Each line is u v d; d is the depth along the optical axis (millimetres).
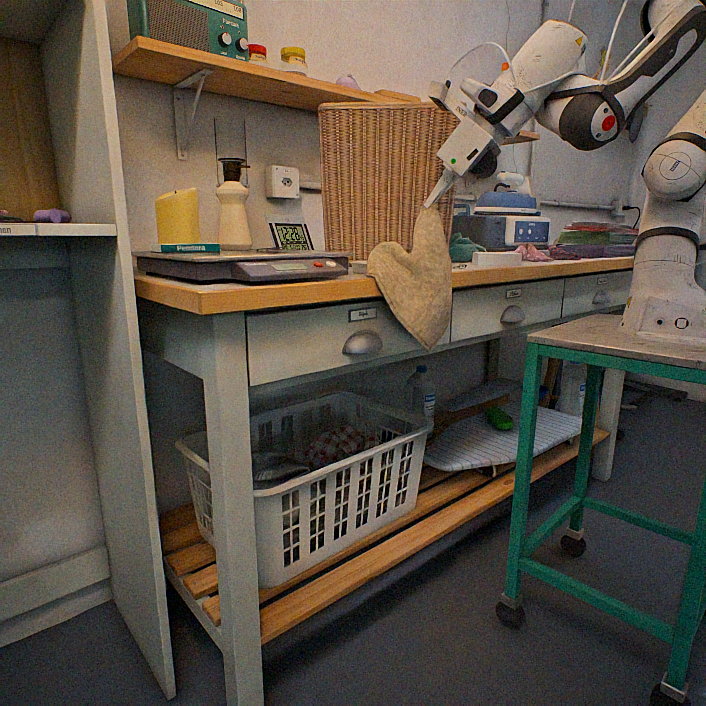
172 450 1378
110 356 968
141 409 895
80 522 1251
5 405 1101
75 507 1236
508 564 1203
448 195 1131
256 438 1391
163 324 964
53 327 1133
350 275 973
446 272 944
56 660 1144
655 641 1199
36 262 1067
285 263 843
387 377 1898
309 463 1357
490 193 1672
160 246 902
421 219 953
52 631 1227
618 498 1844
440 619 1267
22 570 1185
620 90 773
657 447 2283
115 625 1246
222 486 821
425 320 942
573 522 1487
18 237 1039
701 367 855
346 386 1766
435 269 934
